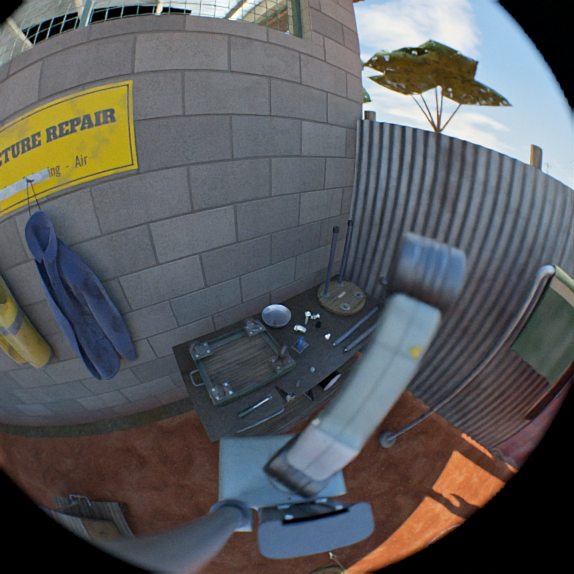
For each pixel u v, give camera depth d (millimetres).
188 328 1083
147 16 377
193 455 903
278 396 676
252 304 1276
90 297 652
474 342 705
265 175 977
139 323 904
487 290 648
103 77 436
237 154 861
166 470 752
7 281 431
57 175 487
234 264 1085
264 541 77
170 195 780
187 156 754
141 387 1054
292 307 1131
